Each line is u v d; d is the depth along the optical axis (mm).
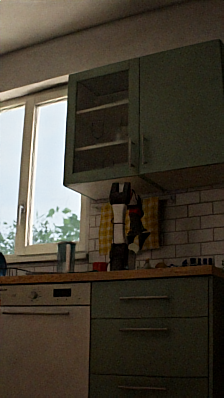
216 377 2262
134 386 2378
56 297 2686
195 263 2409
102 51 3718
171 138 2897
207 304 2314
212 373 2226
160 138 2929
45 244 3679
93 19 3723
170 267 2516
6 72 4128
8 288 2843
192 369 2272
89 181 3083
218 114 2797
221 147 2745
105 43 3724
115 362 2452
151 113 2995
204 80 2884
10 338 2766
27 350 2698
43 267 3508
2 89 4101
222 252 2961
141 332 2429
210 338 2270
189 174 2917
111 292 2551
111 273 2556
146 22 3599
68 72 3819
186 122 2876
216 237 2999
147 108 3015
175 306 2382
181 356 2311
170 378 2309
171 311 2386
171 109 2940
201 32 3371
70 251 3126
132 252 2881
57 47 3933
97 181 3081
